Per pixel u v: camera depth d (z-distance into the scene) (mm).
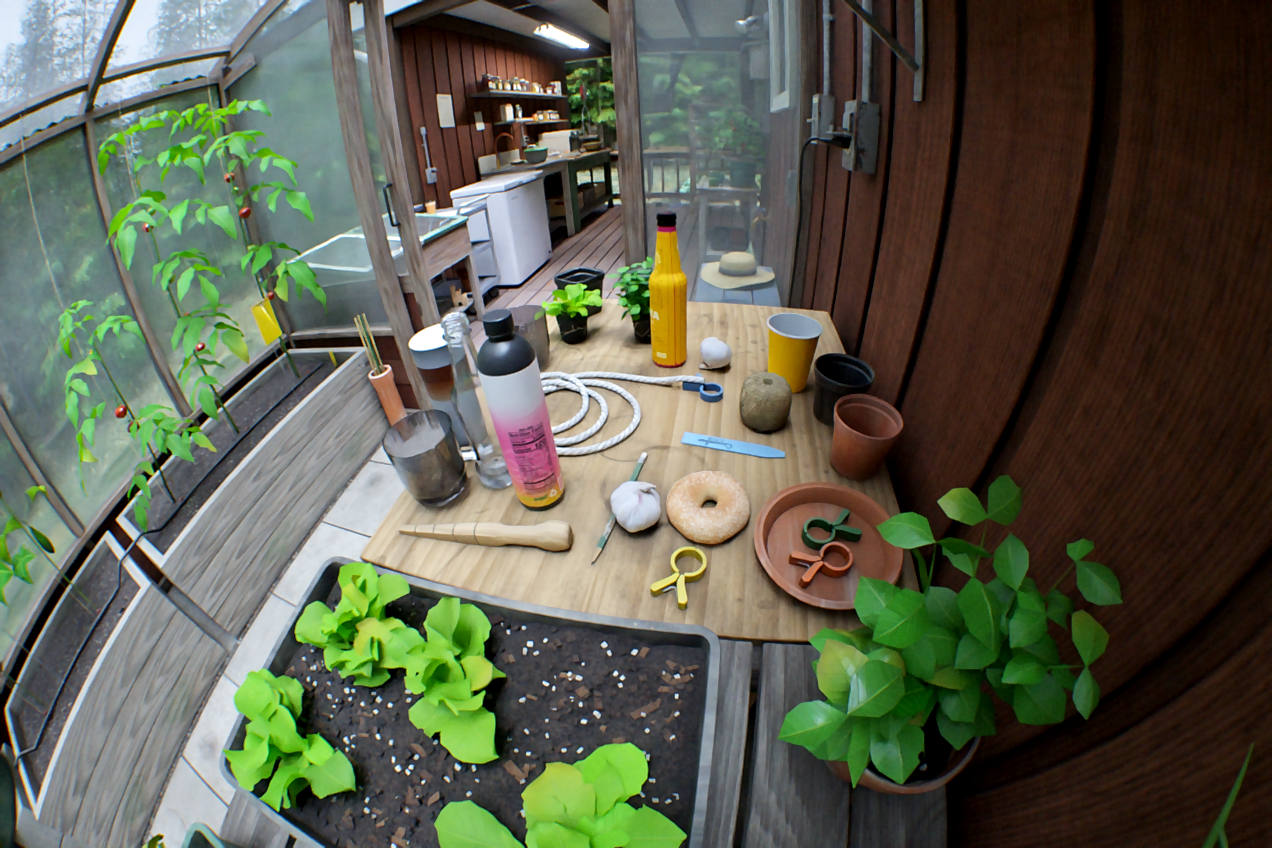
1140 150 95
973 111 264
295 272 1268
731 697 289
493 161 3641
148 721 529
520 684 263
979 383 317
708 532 394
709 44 4276
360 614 280
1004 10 162
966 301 337
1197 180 62
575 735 240
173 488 1079
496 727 238
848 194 748
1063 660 157
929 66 321
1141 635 101
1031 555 219
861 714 123
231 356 5435
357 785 190
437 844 166
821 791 220
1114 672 111
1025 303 242
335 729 218
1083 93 123
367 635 258
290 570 1255
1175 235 88
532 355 363
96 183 572
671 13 3154
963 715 140
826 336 732
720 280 1873
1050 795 115
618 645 293
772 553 388
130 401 4490
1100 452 162
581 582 382
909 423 474
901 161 460
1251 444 51
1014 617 128
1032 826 114
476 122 3254
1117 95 100
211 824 460
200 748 640
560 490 453
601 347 729
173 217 745
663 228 547
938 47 288
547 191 5025
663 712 249
